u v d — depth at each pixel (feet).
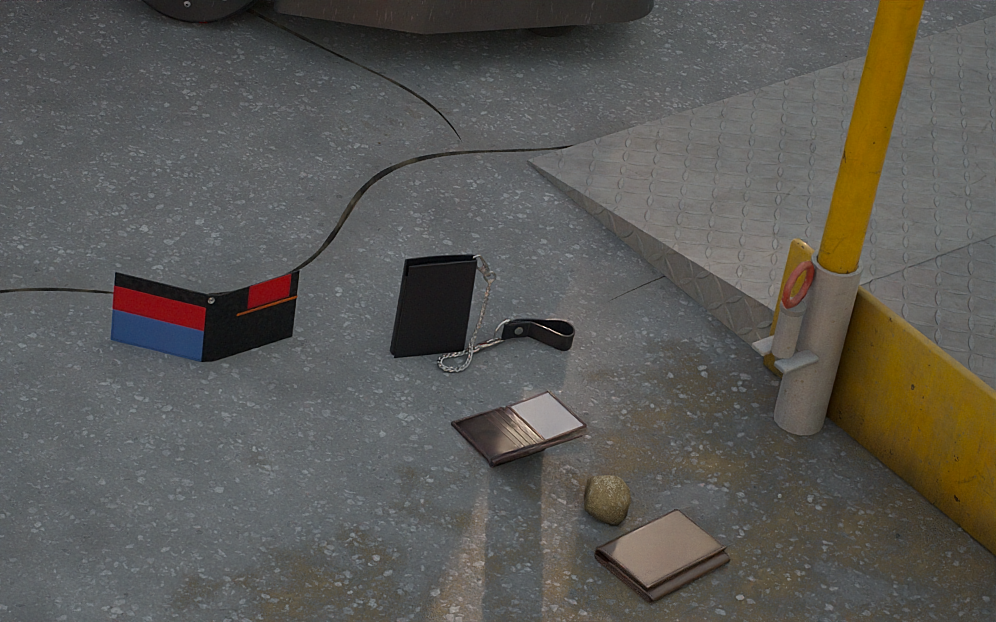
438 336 9.601
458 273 9.463
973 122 11.149
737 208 10.416
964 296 9.987
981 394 9.003
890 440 9.411
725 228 10.275
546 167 10.628
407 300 9.461
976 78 11.509
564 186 10.535
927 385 9.192
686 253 10.096
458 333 9.622
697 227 10.272
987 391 8.987
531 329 9.760
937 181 10.687
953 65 11.608
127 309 9.379
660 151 10.792
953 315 9.883
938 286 10.016
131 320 9.403
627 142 10.845
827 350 9.345
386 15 10.923
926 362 9.166
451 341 9.633
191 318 9.342
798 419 9.514
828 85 11.381
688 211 10.376
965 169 10.786
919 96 11.333
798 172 10.695
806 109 11.177
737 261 10.063
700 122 11.028
